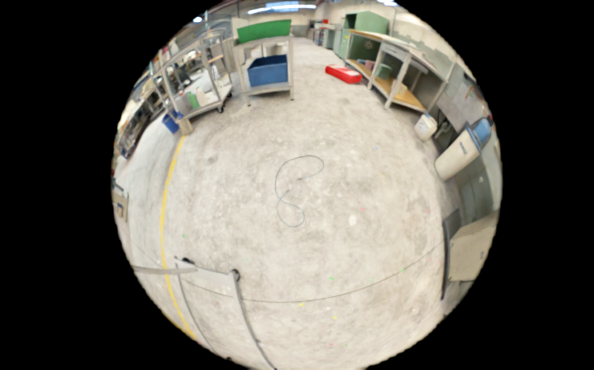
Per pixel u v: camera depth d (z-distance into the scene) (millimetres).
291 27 4496
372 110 1106
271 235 621
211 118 1003
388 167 822
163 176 714
